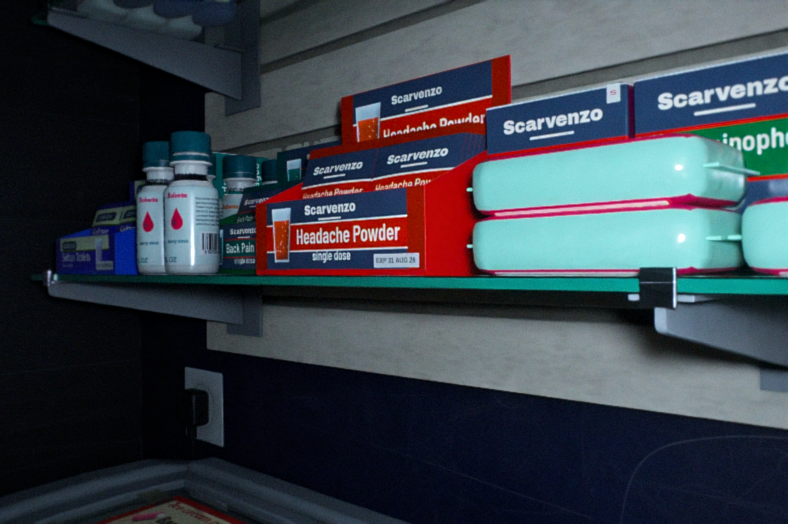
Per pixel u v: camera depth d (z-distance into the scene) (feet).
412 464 1.966
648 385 1.426
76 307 2.622
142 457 2.800
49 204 2.557
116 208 2.040
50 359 2.554
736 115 0.909
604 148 0.837
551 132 1.102
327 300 2.185
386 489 2.038
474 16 1.728
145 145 1.678
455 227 1.144
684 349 1.375
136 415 2.781
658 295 0.746
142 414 3.088
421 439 1.943
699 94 0.942
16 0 2.478
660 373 1.409
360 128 1.522
